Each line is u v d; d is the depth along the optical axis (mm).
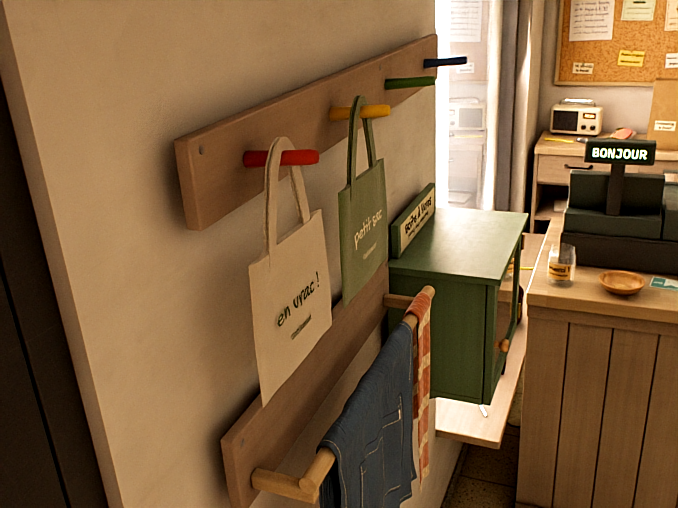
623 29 3430
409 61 1335
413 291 1399
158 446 759
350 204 987
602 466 2137
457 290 1359
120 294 672
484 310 1354
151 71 680
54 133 572
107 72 623
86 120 605
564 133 3682
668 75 3435
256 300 750
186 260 772
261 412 895
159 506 773
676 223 1931
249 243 903
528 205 3820
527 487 2280
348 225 984
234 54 819
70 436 656
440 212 1661
